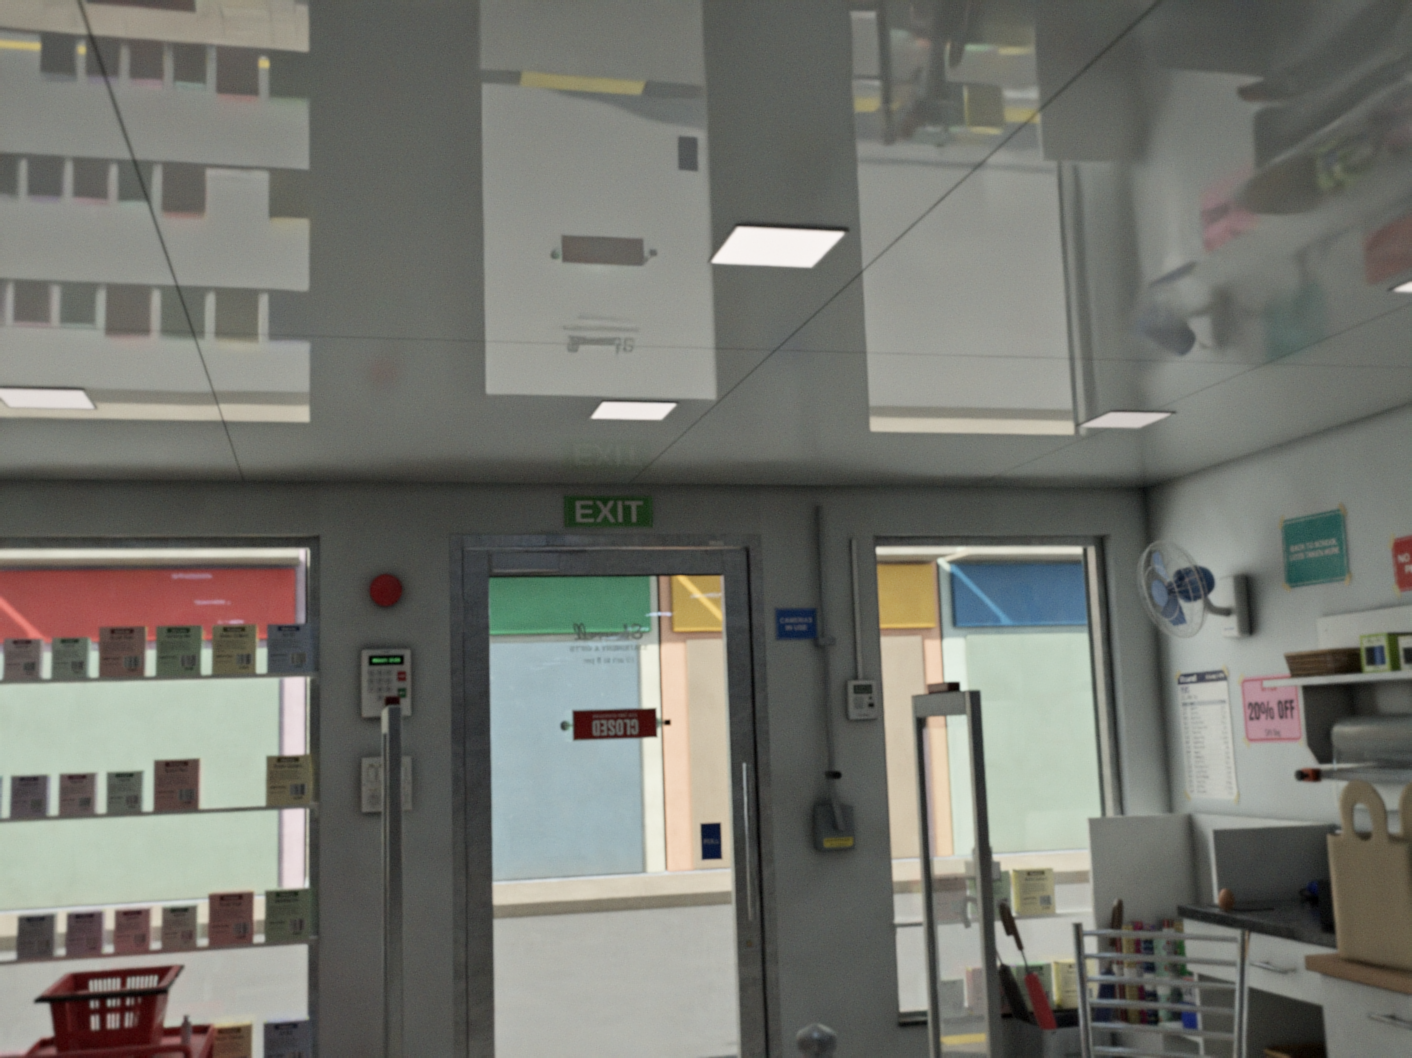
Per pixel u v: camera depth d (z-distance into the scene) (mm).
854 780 4994
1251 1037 4173
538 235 2502
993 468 4905
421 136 2082
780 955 4852
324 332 3041
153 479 4595
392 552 4740
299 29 1764
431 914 4615
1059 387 3761
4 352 3116
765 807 4909
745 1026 4824
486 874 4699
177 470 4463
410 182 2250
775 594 5020
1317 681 4122
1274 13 1811
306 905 4518
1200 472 5064
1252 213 2519
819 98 2001
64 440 3992
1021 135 2151
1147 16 1805
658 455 4481
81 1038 3794
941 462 4761
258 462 4381
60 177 2190
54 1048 4172
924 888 3814
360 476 4661
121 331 2989
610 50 1842
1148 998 4710
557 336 3128
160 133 2046
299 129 2046
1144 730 5269
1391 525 4157
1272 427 4377
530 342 3168
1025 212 2473
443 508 4798
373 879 4589
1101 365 3546
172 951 4413
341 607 4679
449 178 2239
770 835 4900
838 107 2032
